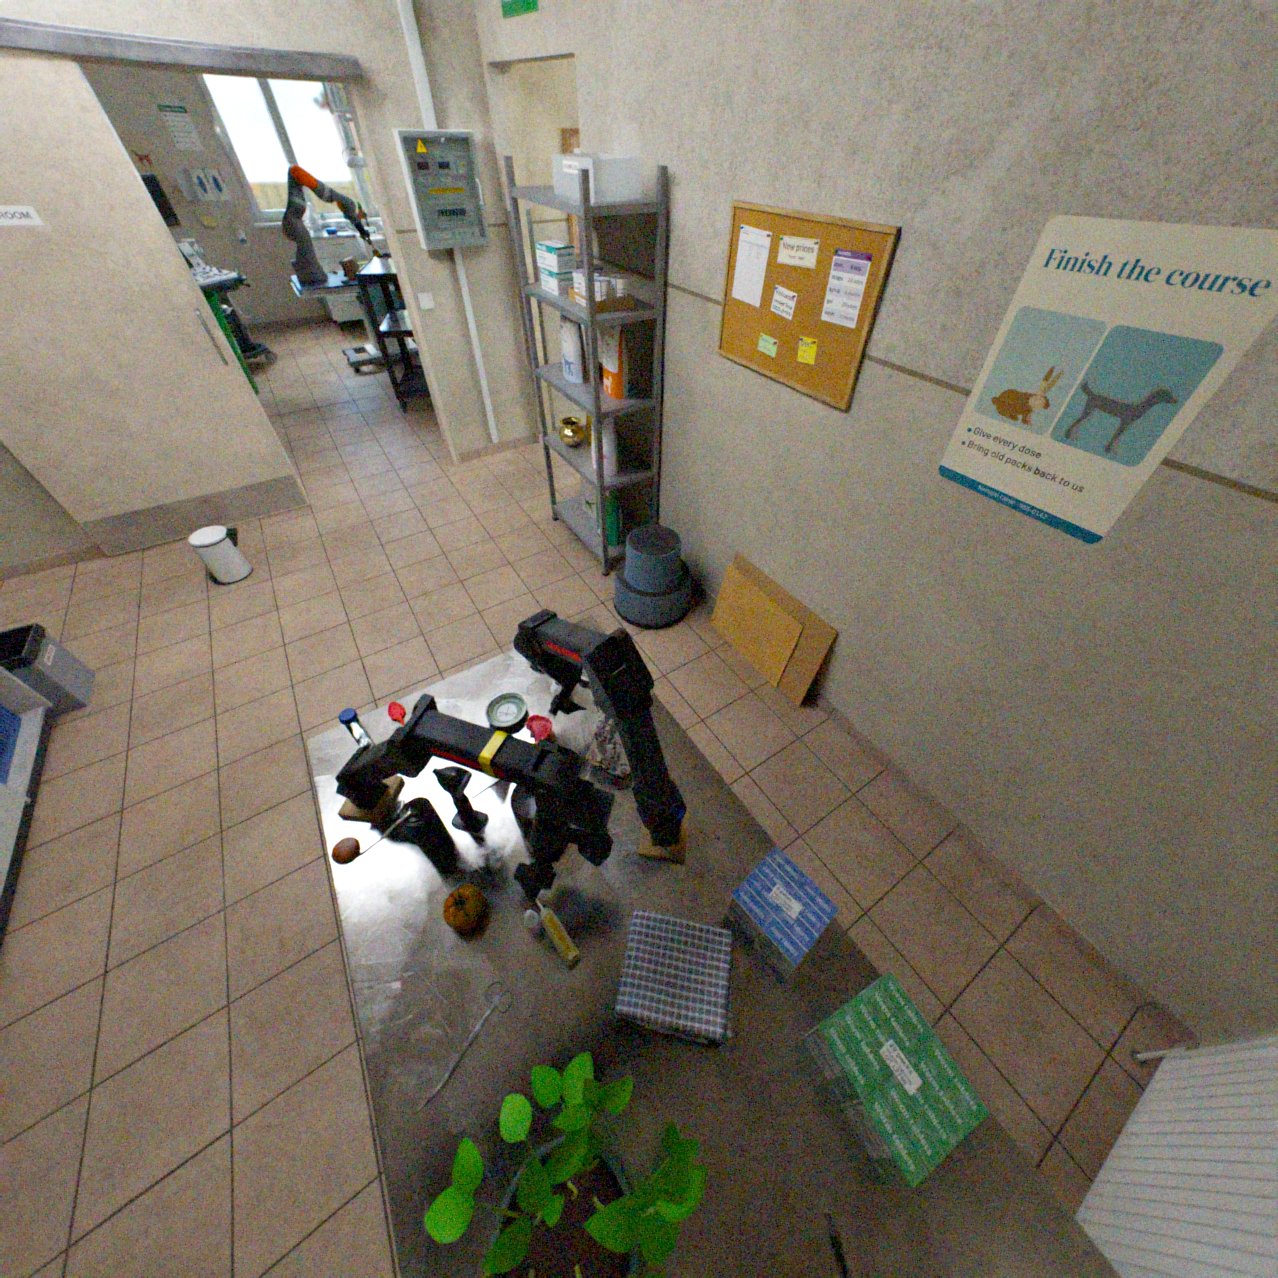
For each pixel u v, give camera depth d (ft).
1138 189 3.208
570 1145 1.747
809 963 2.892
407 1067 2.568
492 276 10.960
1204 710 3.871
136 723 7.380
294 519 11.043
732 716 7.562
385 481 12.221
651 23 5.762
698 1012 2.568
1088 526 4.028
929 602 5.458
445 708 4.080
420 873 3.202
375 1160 4.386
